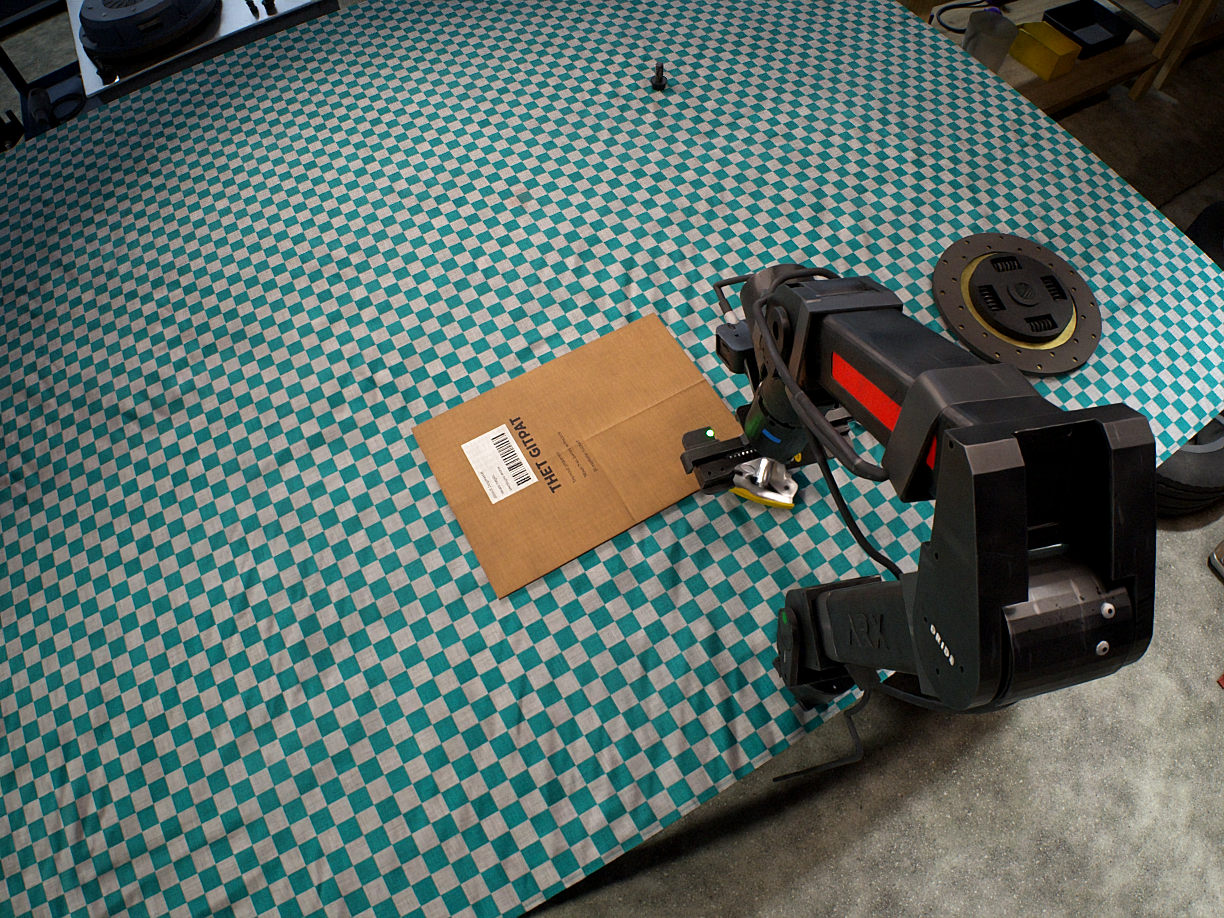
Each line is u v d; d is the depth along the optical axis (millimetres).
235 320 816
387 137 963
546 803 582
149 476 722
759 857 1332
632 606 661
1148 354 795
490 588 669
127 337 808
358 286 837
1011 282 807
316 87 1023
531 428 743
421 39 1076
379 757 598
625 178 919
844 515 475
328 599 663
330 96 1011
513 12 1108
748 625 652
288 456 733
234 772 588
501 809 579
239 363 788
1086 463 281
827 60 1048
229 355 793
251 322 815
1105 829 1328
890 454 339
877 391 360
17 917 520
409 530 695
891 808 1368
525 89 1009
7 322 824
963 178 928
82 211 913
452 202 901
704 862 1329
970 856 1319
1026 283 807
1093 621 262
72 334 812
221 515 702
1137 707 1443
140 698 616
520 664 636
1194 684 1460
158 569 674
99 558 679
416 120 979
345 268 851
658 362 780
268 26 1208
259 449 737
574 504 703
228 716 611
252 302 829
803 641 534
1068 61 2127
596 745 604
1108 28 2322
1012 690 264
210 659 634
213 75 1050
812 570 676
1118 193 926
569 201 900
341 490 715
